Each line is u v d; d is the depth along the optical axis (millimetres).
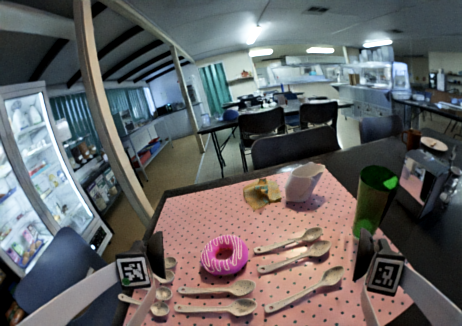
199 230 445
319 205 403
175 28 1848
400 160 412
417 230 186
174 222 498
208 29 2264
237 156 2764
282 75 8250
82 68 561
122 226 1751
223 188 608
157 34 1681
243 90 5069
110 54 1718
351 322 129
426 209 187
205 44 3161
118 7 736
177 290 281
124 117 2477
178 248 397
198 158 3136
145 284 77
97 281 51
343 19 1728
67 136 1537
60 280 316
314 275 242
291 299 208
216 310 219
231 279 290
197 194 614
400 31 1345
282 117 1497
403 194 256
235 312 214
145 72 3730
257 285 263
